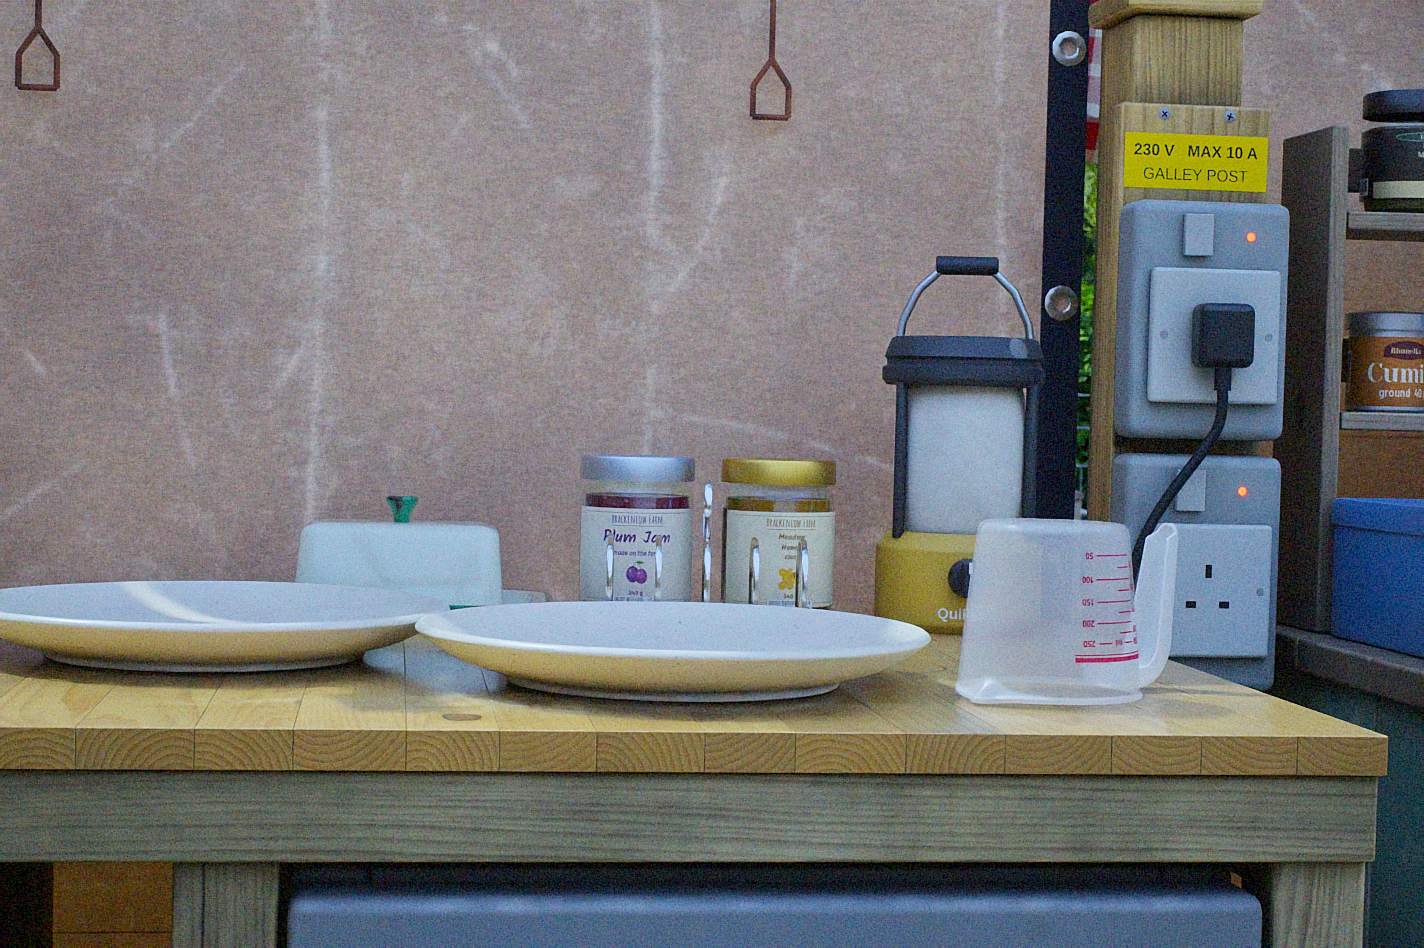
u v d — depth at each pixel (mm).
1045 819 1054
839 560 1674
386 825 1017
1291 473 1603
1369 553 1482
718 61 1648
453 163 1627
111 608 1344
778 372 1663
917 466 1504
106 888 1619
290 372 1619
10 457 1599
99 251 1600
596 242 1642
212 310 1611
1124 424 1508
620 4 1637
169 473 1612
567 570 1649
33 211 1594
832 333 1667
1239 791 1065
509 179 1633
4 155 1590
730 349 1658
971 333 1679
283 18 1609
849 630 1264
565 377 1643
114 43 1595
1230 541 1500
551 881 1077
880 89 1664
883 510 1677
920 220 1672
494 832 1023
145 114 1600
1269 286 1497
